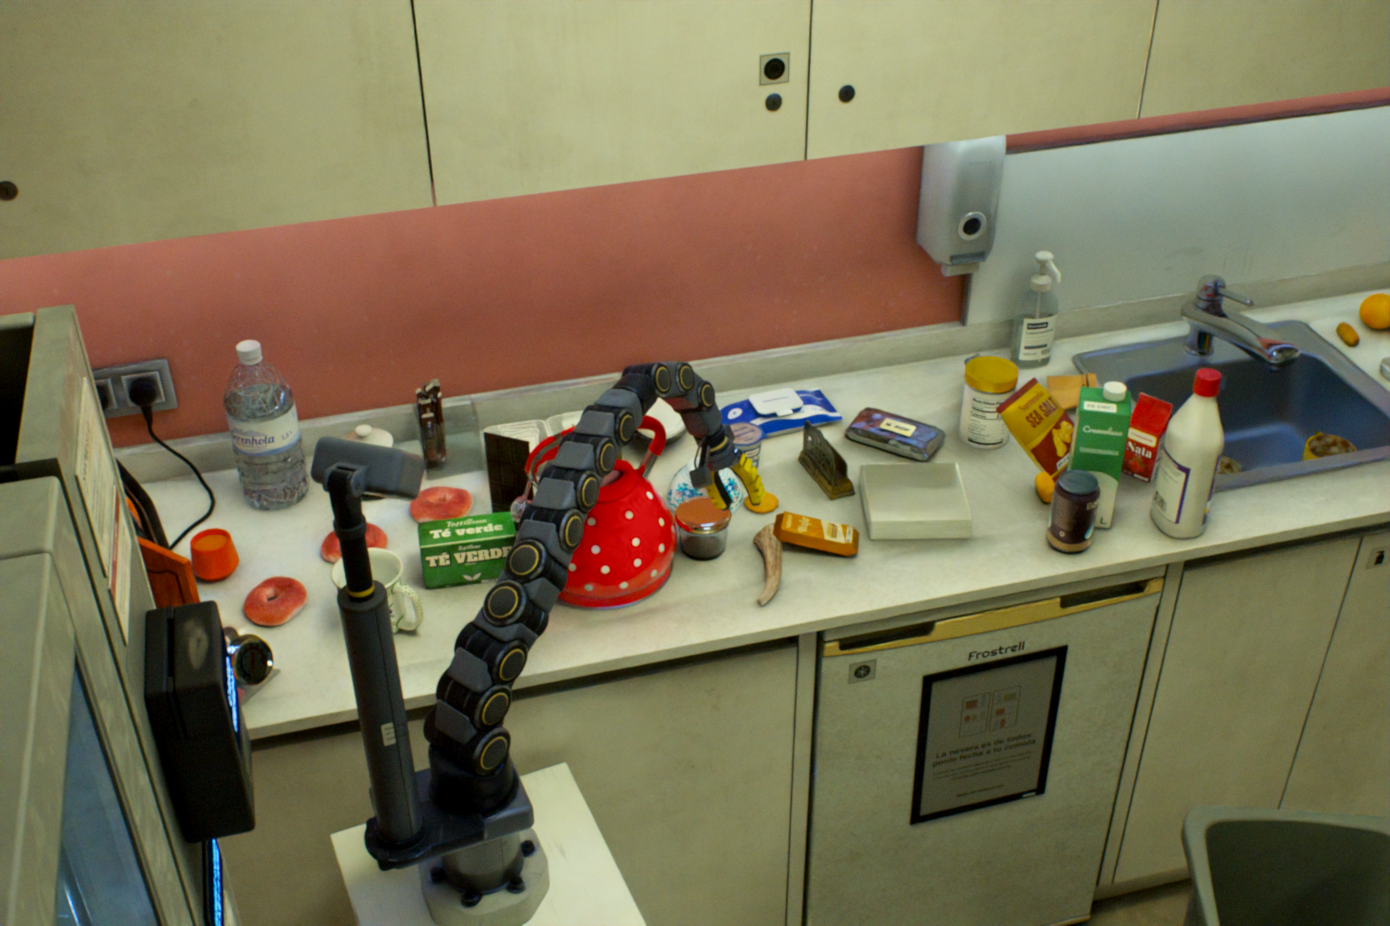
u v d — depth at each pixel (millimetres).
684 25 1935
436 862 1984
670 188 2424
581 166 2006
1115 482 2276
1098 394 2254
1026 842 2597
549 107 1949
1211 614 2412
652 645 2124
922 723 2353
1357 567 2442
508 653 1794
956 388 2655
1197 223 2717
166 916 900
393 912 1976
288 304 2362
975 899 2650
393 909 1980
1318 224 2791
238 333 2367
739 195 2463
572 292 2481
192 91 1820
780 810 2402
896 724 2343
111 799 827
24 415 825
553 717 2163
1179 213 2694
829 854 2476
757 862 2459
